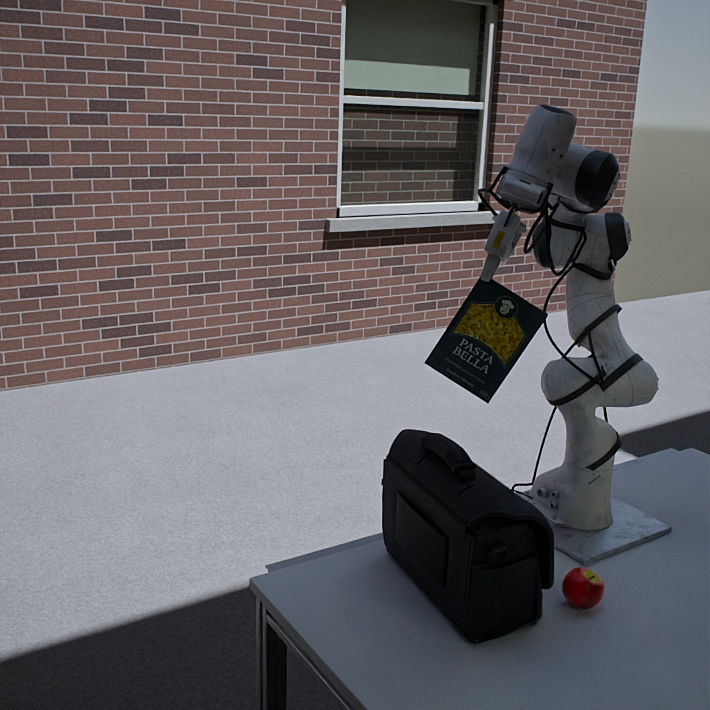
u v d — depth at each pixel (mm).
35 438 4022
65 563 2934
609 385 1723
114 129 4626
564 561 1707
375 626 1470
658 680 1343
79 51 4412
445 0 5812
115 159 4675
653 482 2096
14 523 3199
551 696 1300
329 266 5661
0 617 2606
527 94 6225
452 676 1343
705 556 1739
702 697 1303
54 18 4300
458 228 6201
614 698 1298
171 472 3703
